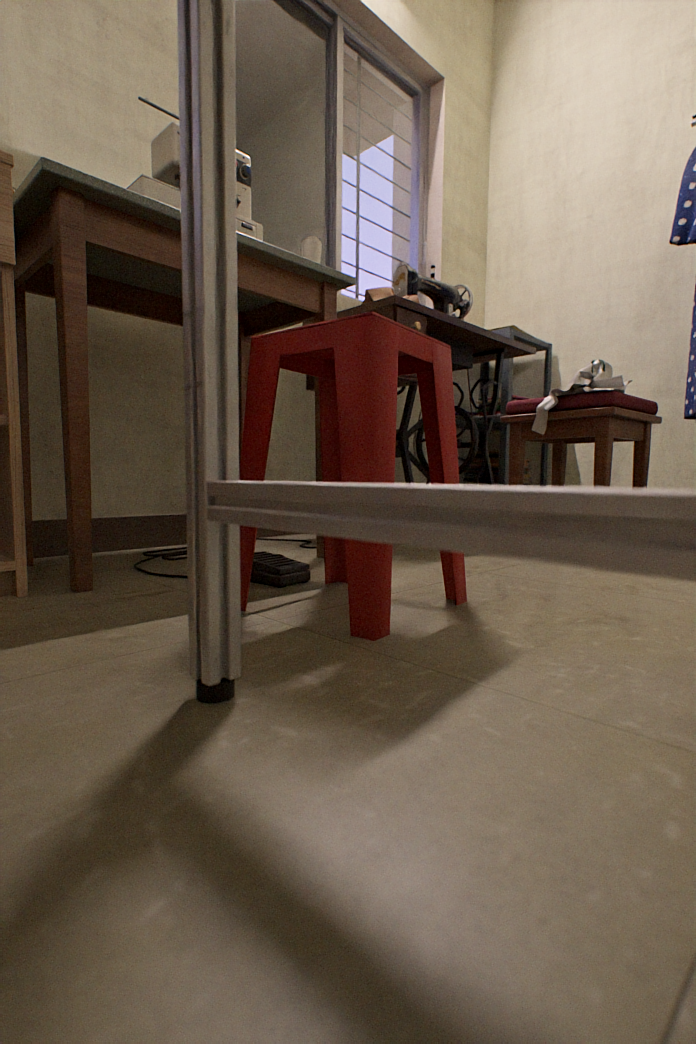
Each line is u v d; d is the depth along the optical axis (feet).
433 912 0.910
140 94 5.078
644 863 1.031
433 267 6.679
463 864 1.024
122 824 1.132
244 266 4.048
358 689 1.860
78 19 4.664
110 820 1.145
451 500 1.022
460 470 7.115
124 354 5.138
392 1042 0.701
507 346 6.862
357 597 2.462
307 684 1.901
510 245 9.161
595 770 1.358
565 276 8.543
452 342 6.517
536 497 0.903
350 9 7.108
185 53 1.591
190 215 1.634
